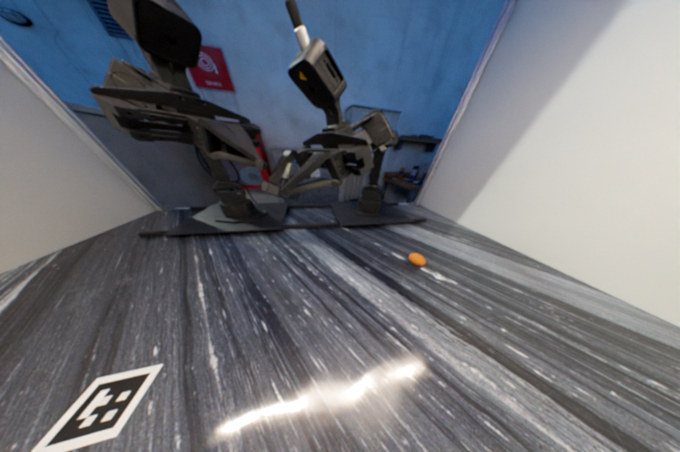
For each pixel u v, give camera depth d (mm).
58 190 448
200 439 169
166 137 165
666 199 323
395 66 1255
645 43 325
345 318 303
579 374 242
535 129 492
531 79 488
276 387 210
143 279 361
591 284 425
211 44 984
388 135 236
